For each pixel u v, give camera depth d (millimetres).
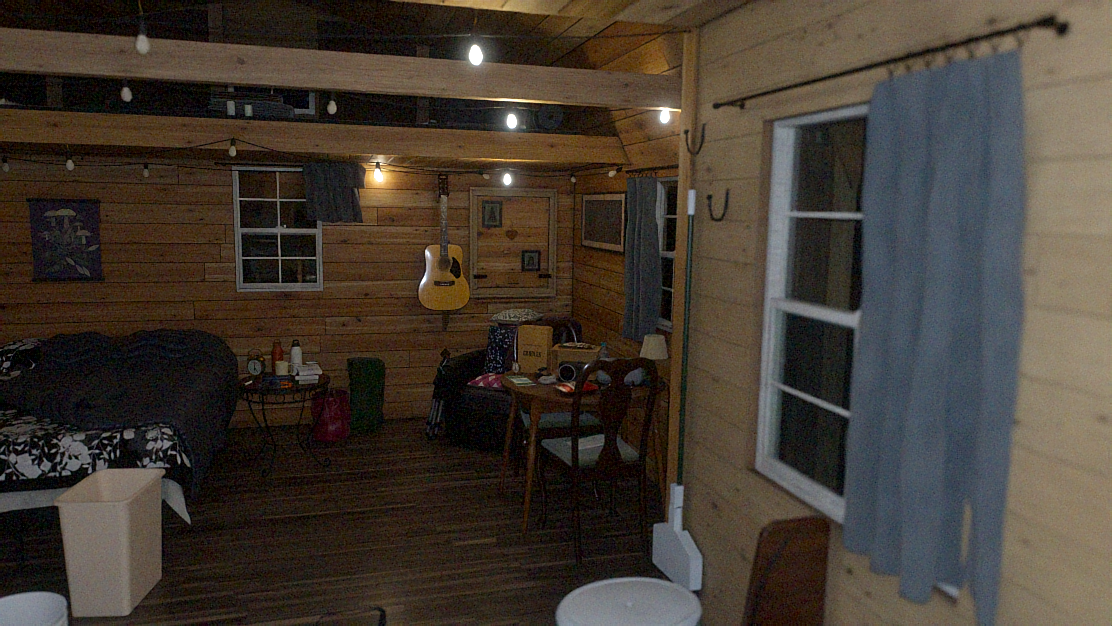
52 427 3540
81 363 4700
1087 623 1352
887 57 1815
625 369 3534
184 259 5409
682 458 2875
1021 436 1477
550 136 4730
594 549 3765
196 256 5428
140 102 5037
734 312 2544
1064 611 1397
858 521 1790
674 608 2272
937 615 1695
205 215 5409
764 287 2432
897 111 1614
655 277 4435
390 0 4734
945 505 1635
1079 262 1354
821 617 2059
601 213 5407
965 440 1595
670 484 3023
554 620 3112
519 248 6077
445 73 3343
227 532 3882
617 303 5235
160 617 3081
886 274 1714
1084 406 1350
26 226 5113
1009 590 1510
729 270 2571
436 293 5727
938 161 1507
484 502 4336
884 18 1823
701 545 2813
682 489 2885
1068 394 1380
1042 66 1418
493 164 5318
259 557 3616
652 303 4443
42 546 3689
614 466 3669
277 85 3170
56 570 3454
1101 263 1315
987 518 1450
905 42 1757
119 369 4587
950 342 1595
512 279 6095
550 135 4729
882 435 1678
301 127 4323
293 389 4601
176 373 4550
